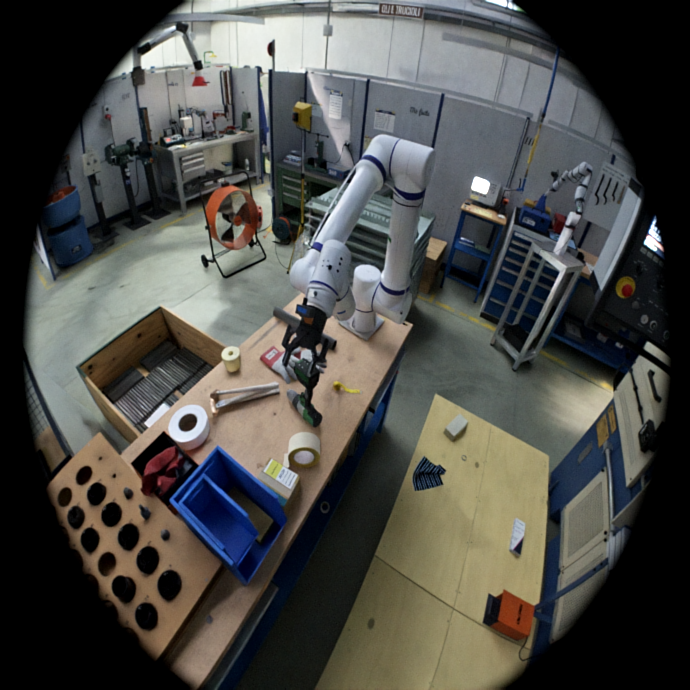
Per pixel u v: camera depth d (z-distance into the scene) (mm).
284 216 4235
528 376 2956
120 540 782
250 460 1123
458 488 1933
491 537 1723
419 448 2115
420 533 1715
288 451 1082
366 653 1289
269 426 1234
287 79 3691
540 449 2355
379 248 2685
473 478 1991
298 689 1239
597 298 936
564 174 2520
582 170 2220
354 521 1854
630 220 825
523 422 2538
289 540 948
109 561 787
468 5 4510
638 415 1302
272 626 1283
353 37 5820
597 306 928
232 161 6098
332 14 5762
